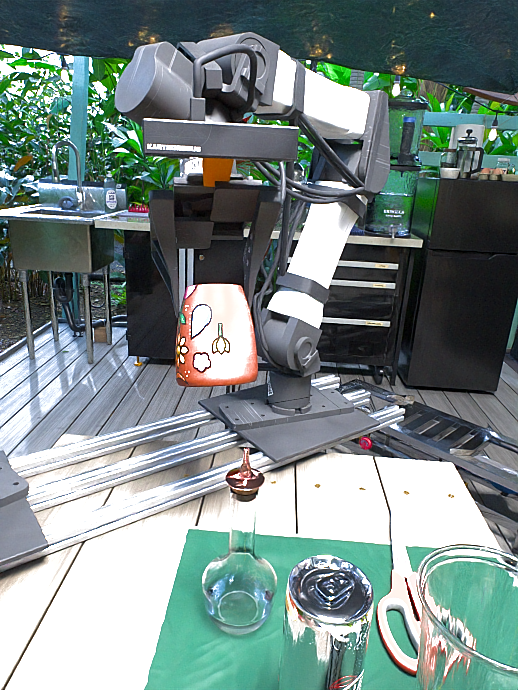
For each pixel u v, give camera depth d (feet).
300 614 0.968
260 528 1.829
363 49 10.042
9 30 10.429
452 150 9.029
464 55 9.842
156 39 10.211
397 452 6.518
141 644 1.370
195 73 1.298
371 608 0.989
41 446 7.114
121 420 7.932
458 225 8.523
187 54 1.720
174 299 1.614
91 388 8.968
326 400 2.588
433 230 8.570
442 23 8.827
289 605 0.997
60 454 2.095
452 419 6.696
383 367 9.732
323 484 2.104
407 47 9.815
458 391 9.712
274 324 2.308
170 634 1.399
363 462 2.279
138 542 1.730
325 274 2.318
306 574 1.054
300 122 1.898
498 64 9.985
